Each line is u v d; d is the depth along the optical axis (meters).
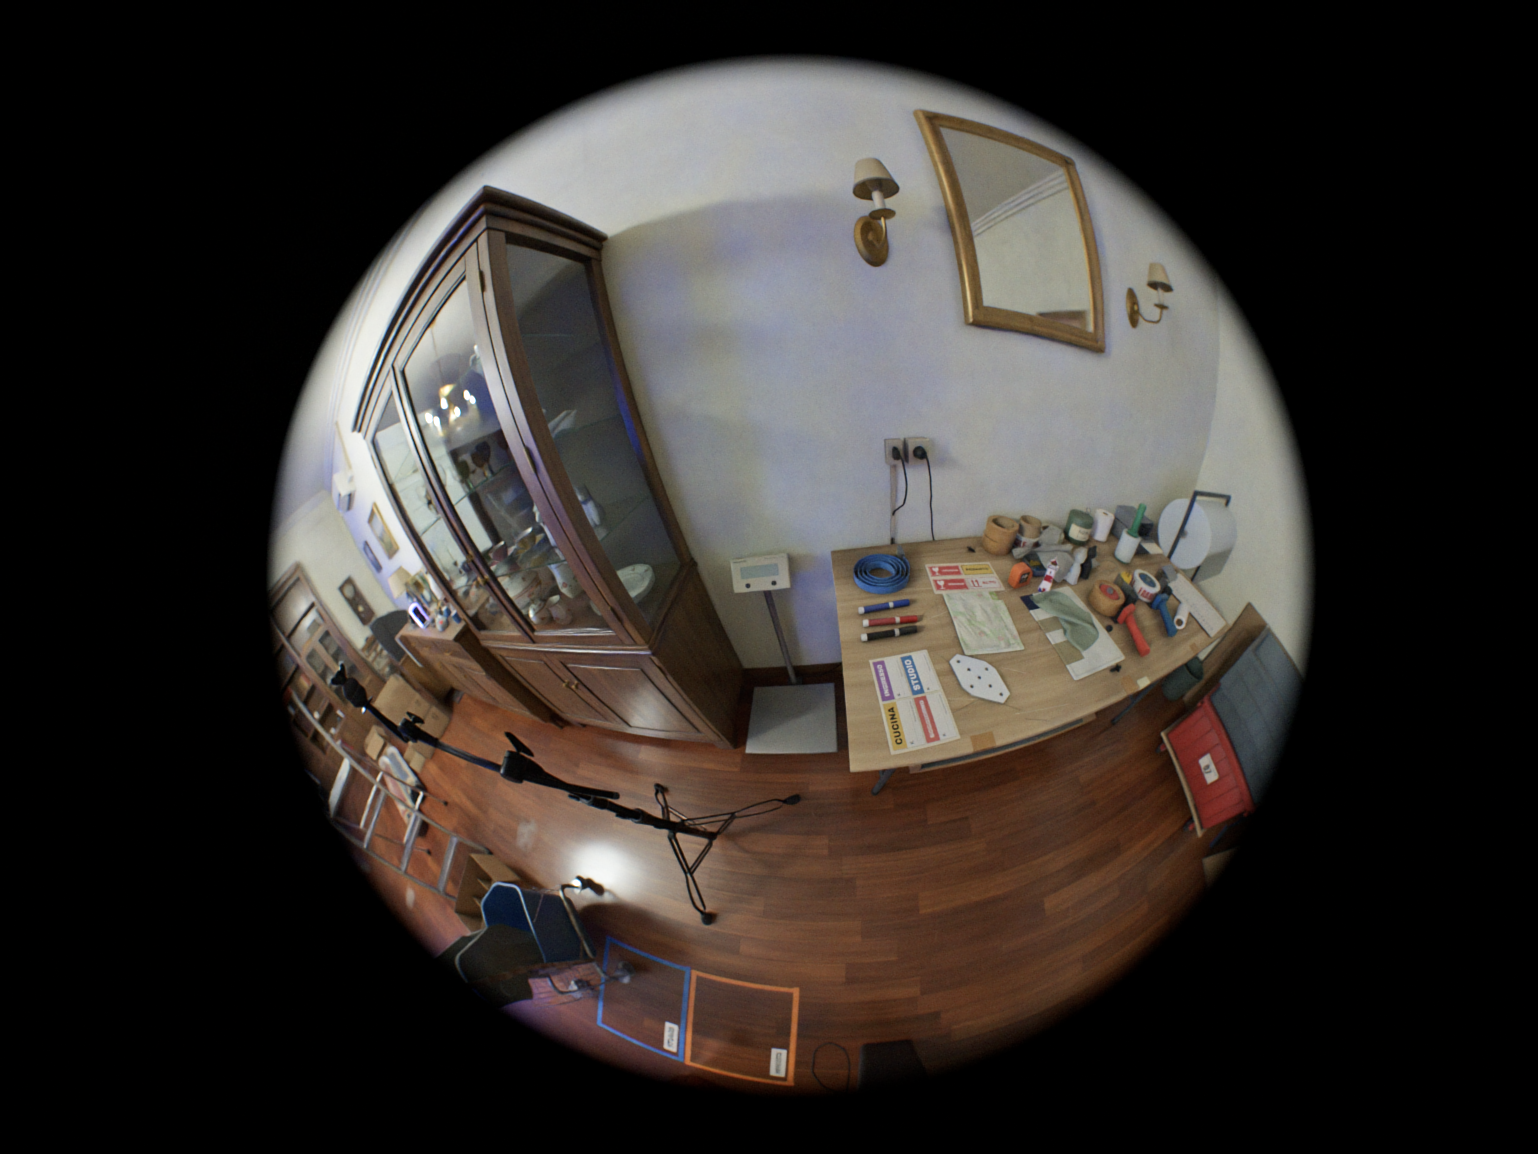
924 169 0.215
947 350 0.580
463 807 0.743
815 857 0.771
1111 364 0.445
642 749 1.221
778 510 0.926
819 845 0.809
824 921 0.557
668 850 0.813
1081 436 0.641
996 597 0.674
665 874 0.724
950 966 0.297
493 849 0.608
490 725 1.310
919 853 0.703
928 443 0.719
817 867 0.738
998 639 0.570
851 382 0.671
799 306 0.548
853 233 0.400
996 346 0.542
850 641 0.669
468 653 0.816
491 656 0.946
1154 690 0.742
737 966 0.413
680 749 1.215
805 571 1.072
